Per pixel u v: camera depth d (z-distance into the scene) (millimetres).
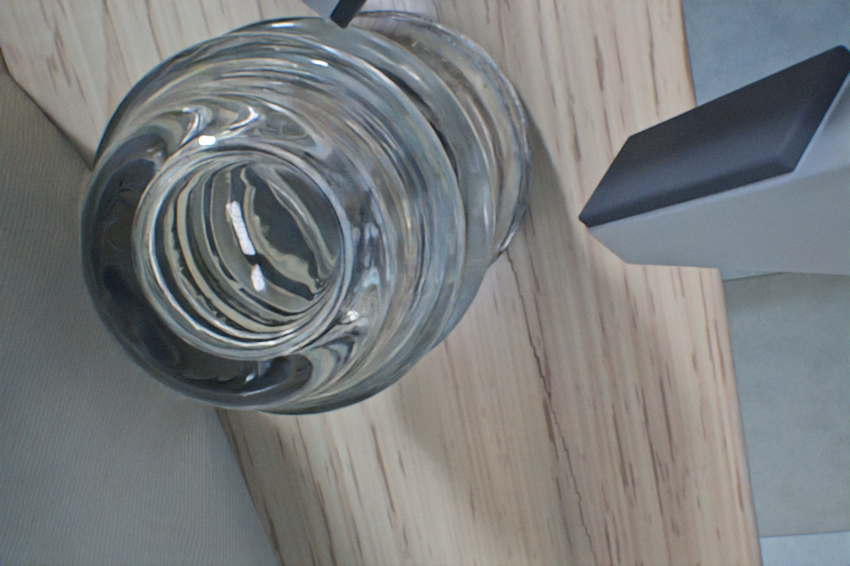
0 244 169
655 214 87
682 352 197
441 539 223
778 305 937
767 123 74
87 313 185
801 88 73
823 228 72
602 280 196
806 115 70
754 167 72
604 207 94
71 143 212
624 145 101
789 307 936
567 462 210
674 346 197
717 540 208
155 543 194
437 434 215
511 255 199
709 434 201
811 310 932
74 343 182
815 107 71
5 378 168
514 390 208
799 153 70
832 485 981
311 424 221
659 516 209
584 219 98
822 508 990
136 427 194
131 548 187
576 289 198
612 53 183
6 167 183
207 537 209
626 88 184
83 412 183
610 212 93
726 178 75
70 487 176
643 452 206
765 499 1000
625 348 200
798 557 1012
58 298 179
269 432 224
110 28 202
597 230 98
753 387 967
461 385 210
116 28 202
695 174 80
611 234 96
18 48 208
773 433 977
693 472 205
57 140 206
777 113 74
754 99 79
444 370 210
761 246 80
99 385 186
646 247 94
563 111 188
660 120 184
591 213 96
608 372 202
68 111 210
